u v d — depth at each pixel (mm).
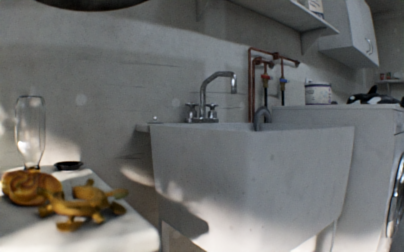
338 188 740
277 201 519
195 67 1131
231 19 1265
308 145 579
